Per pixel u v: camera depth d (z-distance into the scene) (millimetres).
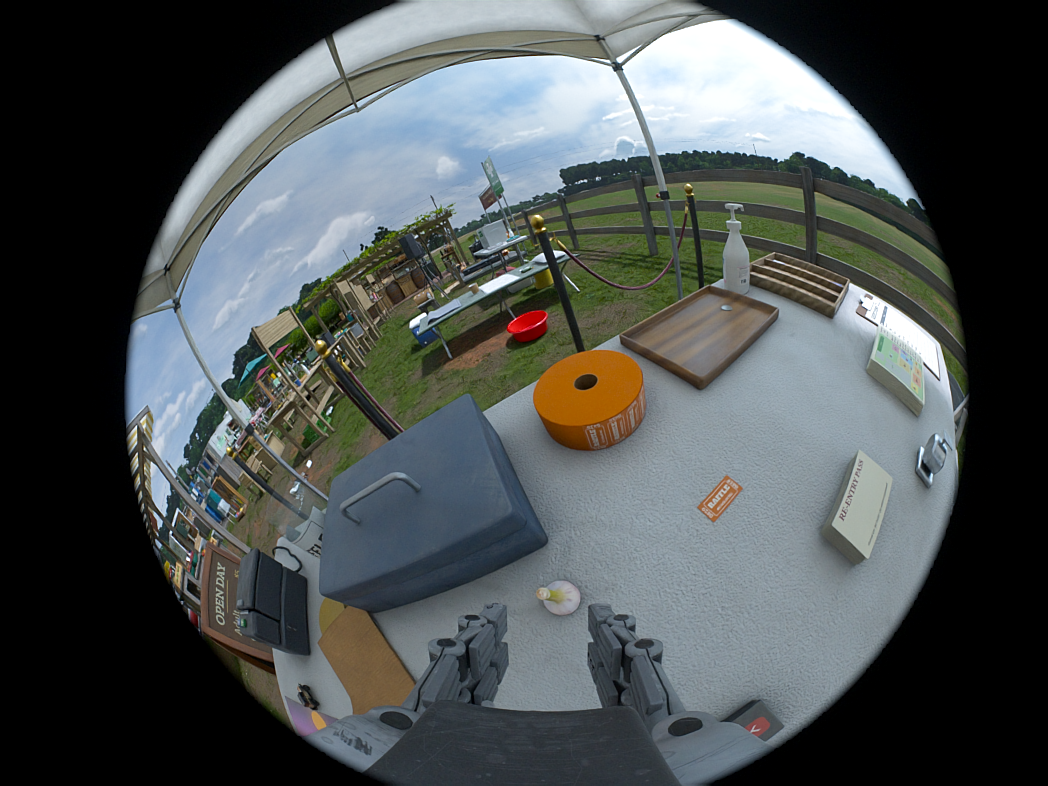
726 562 164
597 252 4088
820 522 134
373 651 157
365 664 139
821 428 197
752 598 127
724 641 110
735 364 330
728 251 411
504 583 222
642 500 246
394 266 10612
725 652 101
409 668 147
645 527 224
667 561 190
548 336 2190
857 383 194
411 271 9606
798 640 66
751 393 283
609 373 335
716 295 479
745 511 189
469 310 3695
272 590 159
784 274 427
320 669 112
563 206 4246
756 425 249
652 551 203
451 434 283
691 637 127
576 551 229
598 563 213
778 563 136
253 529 1600
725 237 2019
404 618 202
